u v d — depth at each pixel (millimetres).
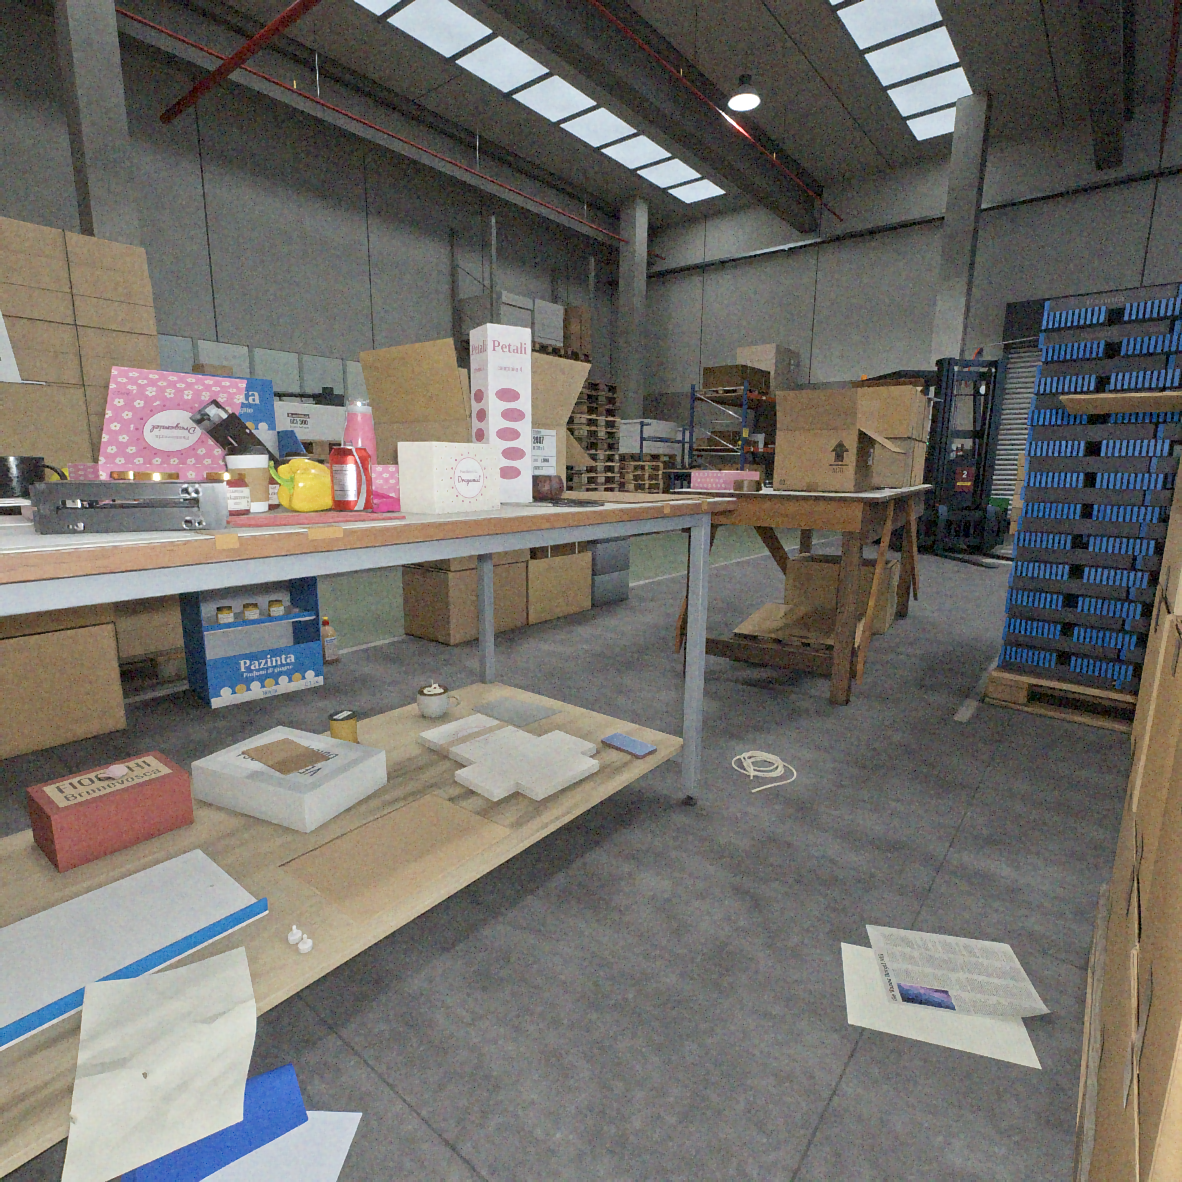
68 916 1141
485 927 1393
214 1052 910
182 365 7182
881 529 2836
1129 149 9753
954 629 4018
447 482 1129
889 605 3914
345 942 1095
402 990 1225
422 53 8556
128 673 3027
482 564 2312
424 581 3583
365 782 1564
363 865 1303
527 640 3666
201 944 1079
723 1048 1110
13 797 1908
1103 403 1039
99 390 2602
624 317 13465
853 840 1733
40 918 1135
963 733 2441
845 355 12645
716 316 14174
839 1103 1016
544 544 1266
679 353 14852
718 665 3242
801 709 2665
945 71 8843
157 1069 864
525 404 1429
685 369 14814
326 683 2919
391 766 1731
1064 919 1437
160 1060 874
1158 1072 467
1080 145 10089
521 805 1540
